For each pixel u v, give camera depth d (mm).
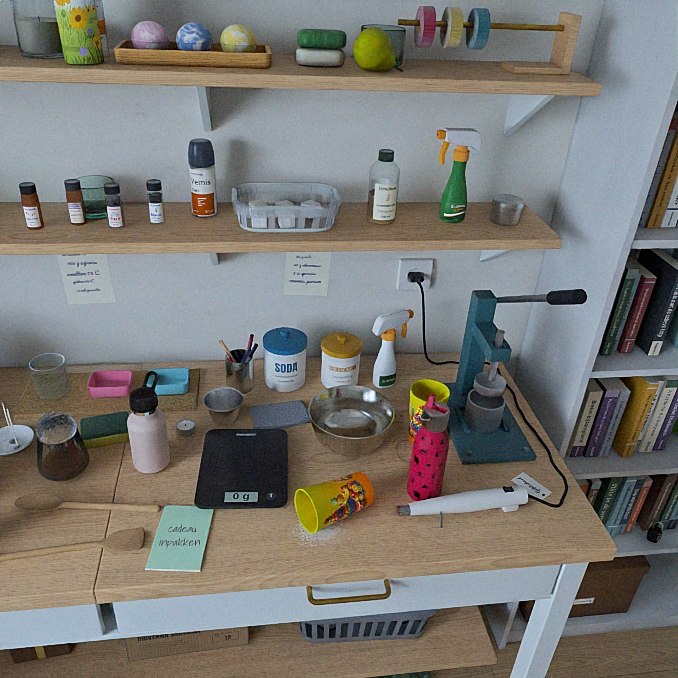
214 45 1170
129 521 1146
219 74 1060
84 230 1232
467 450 1323
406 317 1453
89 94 1251
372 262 1529
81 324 1512
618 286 1296
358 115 1342
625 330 1460
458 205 1340
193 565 1069
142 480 1232
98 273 1449
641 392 1554
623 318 1444
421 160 1412
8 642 1110
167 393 1436
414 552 1119
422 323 1539
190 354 1596
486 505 1176
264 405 1433
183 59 1082
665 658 1952
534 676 1405
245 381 1462
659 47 1122
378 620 1626
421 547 1129
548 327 1562
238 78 1067
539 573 1213
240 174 1374
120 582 1039
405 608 1220
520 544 1146
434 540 1144
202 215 1312
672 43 1088
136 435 1194
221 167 1360
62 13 1012
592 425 1596
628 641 1994
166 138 1314
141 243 1197
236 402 1410
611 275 1288
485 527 1175
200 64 1090
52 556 1075
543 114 1394
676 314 1514
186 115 1296
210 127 1294
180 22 1206
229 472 1237
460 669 1889
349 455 1280
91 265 1437
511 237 1309
